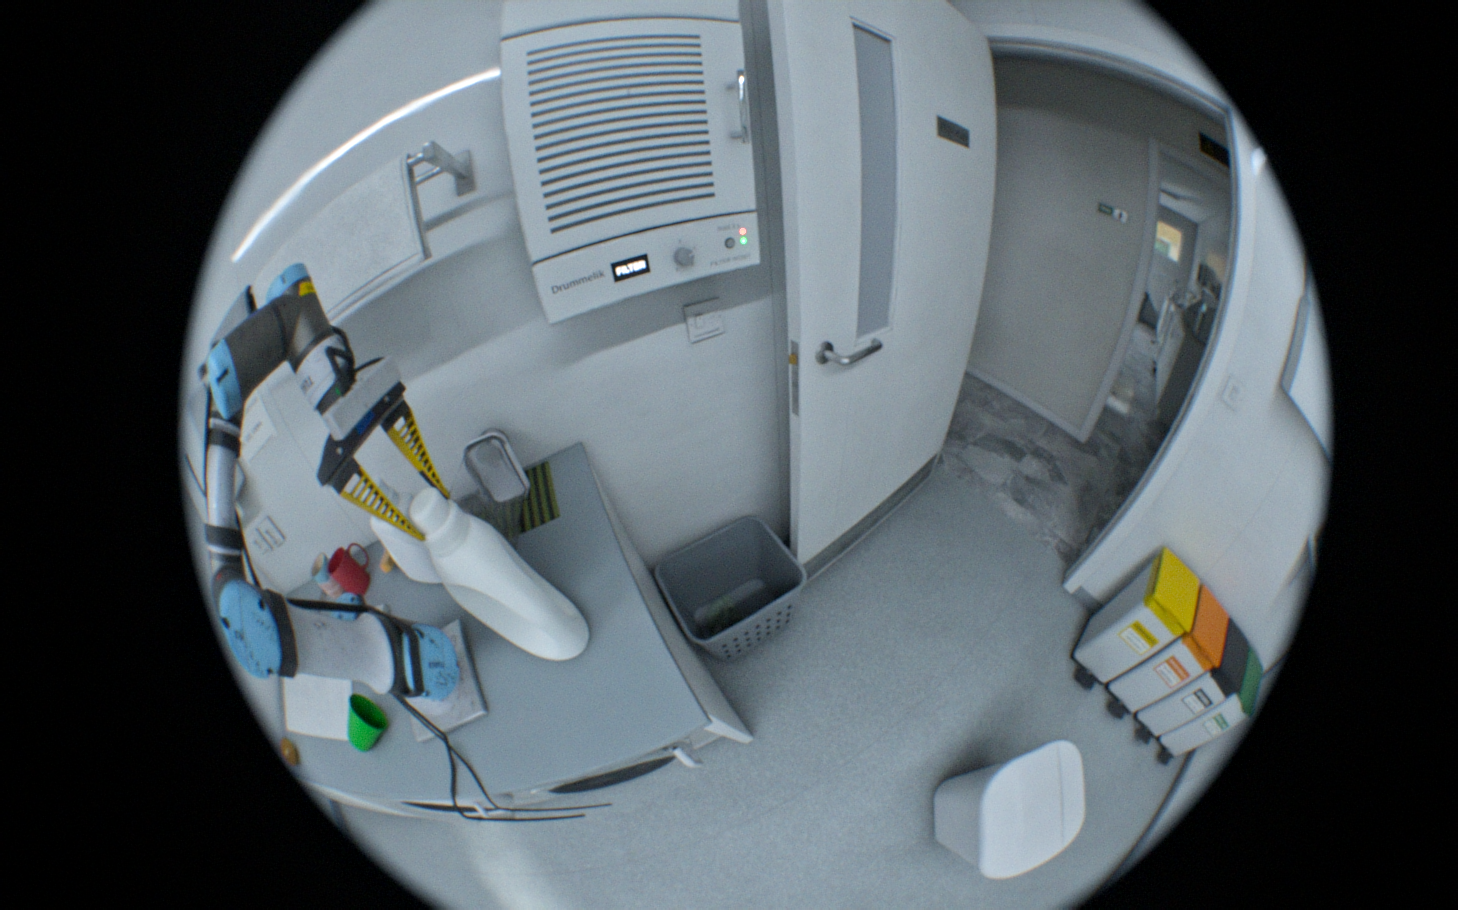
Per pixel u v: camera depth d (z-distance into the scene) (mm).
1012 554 1344
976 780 501
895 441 1224
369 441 452
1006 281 1960
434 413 537
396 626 207
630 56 298
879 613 1254
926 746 807
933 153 649
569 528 582
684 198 479
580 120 330
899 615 1233
